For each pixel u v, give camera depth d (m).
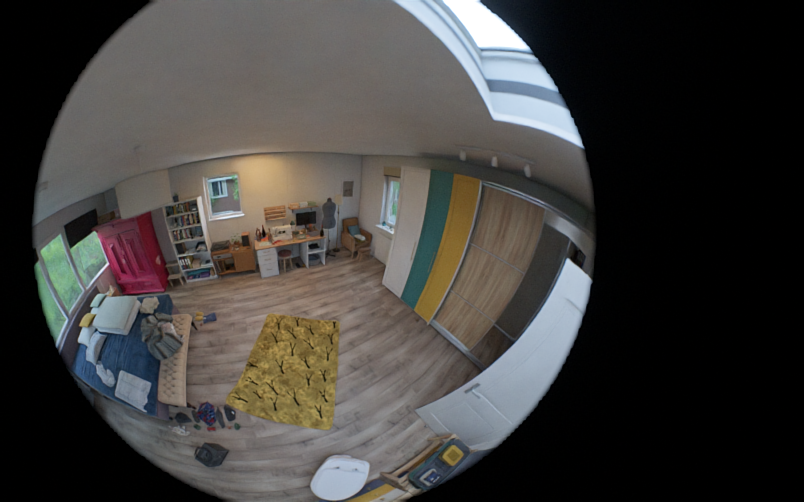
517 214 0.788
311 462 0.427
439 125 0.665
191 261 3.012
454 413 0.404
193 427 0.507
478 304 1.280
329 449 0.594
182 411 0.646
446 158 1.877
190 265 2.950
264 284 3.246
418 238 2.208
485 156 0.902
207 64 0.216
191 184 2.696
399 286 2.686
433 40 0.107
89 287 0.838
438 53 0.142
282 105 0.670
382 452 0.440
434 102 0.418
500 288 0.997
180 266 2.832
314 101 0.636
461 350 1.331
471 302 1.391
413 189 2.158
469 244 1.462
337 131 1.330
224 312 2.437
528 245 0.659
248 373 1.484
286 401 1.185
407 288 2.502
